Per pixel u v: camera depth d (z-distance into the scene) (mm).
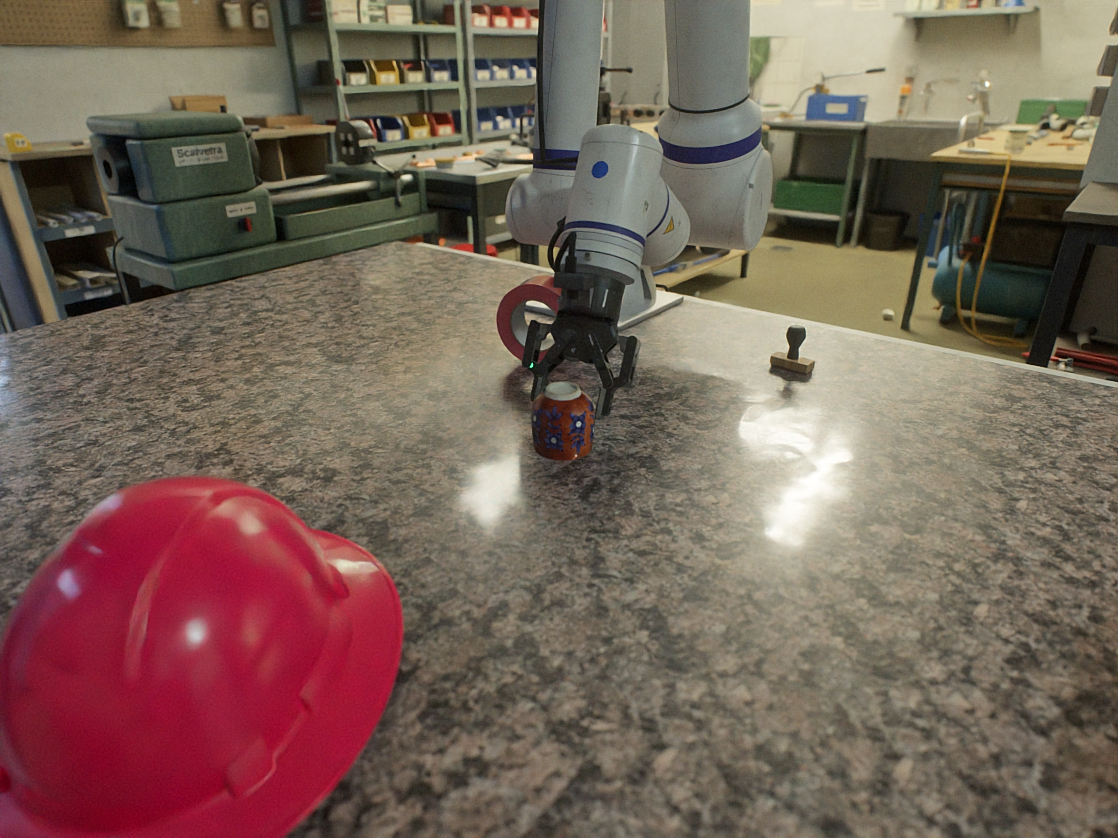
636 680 538
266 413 958
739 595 622
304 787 446
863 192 4774
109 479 810
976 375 1044
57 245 3201
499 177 2450
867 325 3523
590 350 846
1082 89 4325
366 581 591
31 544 701
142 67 3282
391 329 1255
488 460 838
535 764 475
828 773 467
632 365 839
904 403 963
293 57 3808
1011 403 959
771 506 745
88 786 397
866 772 467
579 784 462
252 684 436
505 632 585
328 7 3482
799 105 5373
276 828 428
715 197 1107
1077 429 890
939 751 480
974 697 520
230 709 424
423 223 2426
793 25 5208
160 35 3283
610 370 862
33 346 1199
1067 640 570
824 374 1054
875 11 4857
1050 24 4314
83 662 394
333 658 504
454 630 588
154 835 416
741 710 513
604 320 849
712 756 479
